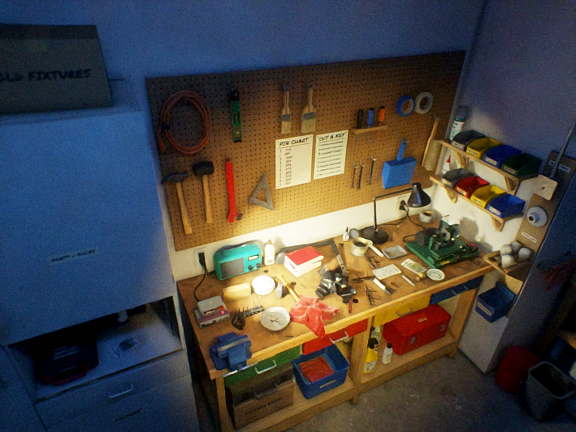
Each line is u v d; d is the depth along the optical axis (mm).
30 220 1318
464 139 2470
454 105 2512
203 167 1864
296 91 1950
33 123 1186
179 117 1761
